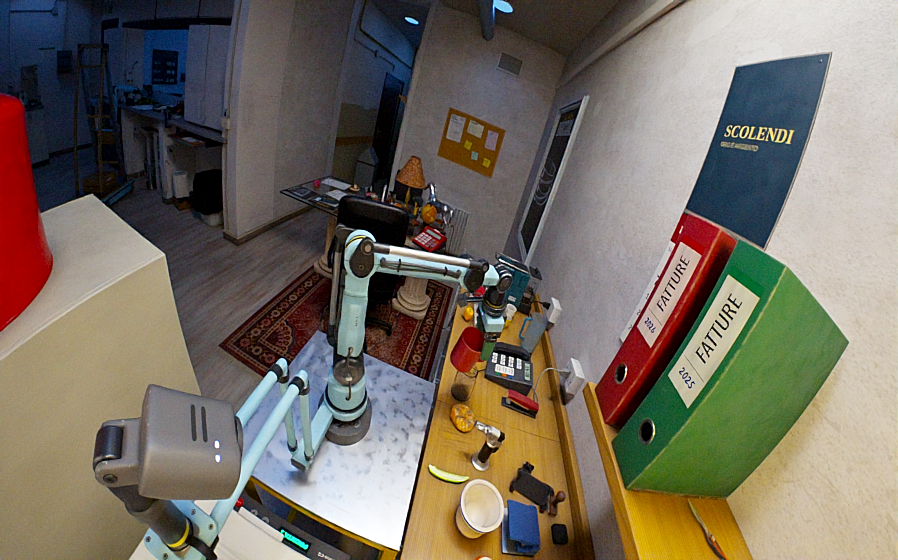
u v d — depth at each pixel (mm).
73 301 193
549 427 980
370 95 4475
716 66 553
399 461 662
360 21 3240
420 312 2749
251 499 465
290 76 2461
